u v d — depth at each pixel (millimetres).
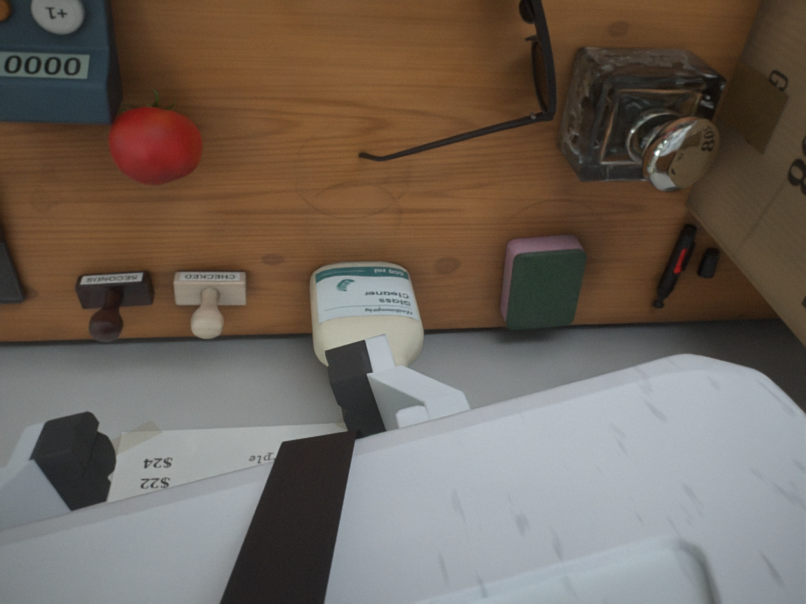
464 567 95
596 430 112
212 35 498
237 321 682
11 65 454
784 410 107
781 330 784
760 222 545
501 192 619
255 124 548
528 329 755
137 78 512
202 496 117
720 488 97
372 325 579
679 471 101
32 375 652
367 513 107
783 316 524
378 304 599
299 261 643
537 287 657
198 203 589
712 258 683
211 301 610
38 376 651
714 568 86
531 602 90
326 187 594
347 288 614
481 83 548
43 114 468
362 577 97
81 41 465
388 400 152
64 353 678
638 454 105
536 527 98
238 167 571
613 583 90
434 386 144
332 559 91
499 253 665
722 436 105
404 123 563
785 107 509
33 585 107
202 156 561
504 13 513
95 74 463
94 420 169
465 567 94
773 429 103
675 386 116
